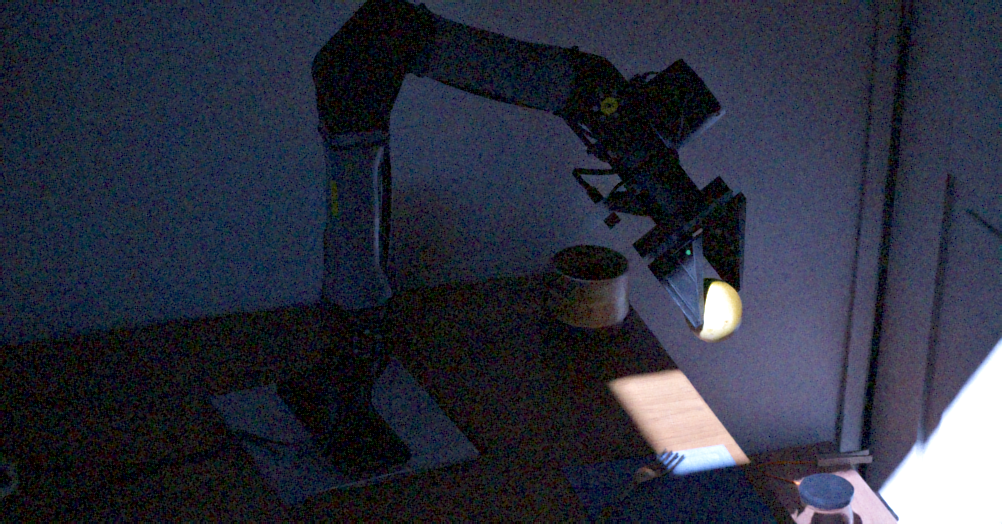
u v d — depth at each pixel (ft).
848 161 9.642
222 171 8.795
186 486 7.945
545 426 8.335
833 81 9.452
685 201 8.029
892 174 15.952
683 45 9.168
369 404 8.060
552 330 8.931
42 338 8.860
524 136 9.127
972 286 9.366
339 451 8.049
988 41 8.939
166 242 8.849
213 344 8.783
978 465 9.537
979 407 9.462
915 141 9.536
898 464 10.082
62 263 8.752
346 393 8.095
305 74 8.728
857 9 9.341
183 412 8.359
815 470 9.958
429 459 8.080
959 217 9.411
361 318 7.988
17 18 8.282
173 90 8.592
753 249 9.684
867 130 9.590
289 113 8.777
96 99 8.512
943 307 9.632
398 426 8.261
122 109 8.561
